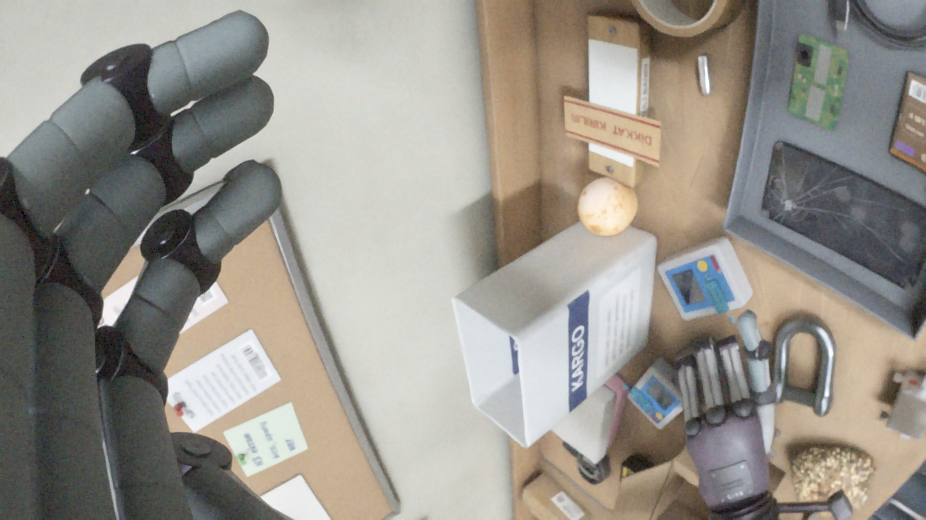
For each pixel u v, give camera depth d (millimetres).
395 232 559
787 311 414
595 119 489
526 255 524
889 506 707
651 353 605
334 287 536
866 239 313
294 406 549
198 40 71
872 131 277
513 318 447
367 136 485
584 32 472
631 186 493
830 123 305
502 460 973
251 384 496
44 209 51
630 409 690
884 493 354
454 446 830
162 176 85
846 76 277
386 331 613
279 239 449
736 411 323
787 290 406
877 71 253
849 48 265
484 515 1054
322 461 617
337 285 537
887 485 349
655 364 583
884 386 336
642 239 517
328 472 634
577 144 557
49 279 59
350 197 503
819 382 386
